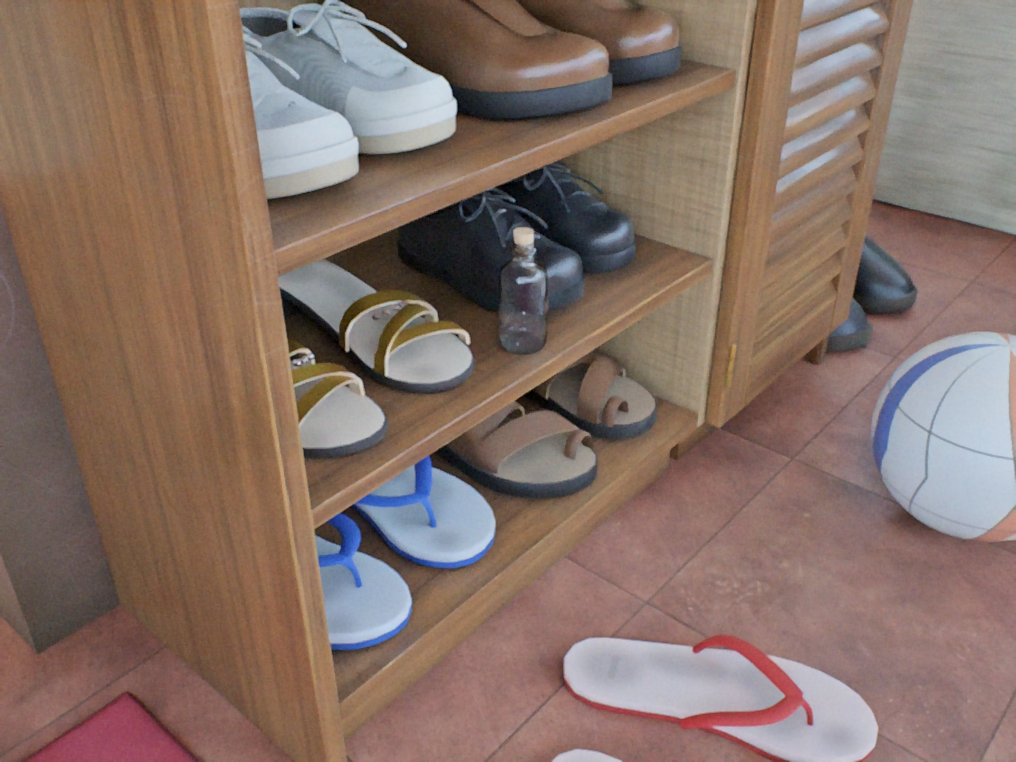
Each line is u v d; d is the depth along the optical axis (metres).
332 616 0.761
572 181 0.932
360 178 0.620
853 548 0.985
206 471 0.655
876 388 1.241
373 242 0.978
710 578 0.948
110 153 0.561
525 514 0.896
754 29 0.835
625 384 1.049
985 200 1.659
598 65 0.702
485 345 0.800
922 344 1.337
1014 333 1.363
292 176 0.566
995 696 0.826
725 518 1.025
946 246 1.615
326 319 0.793
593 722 0.804
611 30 0.776
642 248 0.963
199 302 0.562
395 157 0.654
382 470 0.662
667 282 0.899
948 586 0.938
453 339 0.786
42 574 0.843
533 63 0.694
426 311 0.787
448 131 0.652
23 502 0.804
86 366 0.724
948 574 0.952
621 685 0.818
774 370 1.109
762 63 0.841
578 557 0.974
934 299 1.452
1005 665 0.855
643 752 0.780
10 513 0.799
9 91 0.618
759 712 0.762
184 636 0.828
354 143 0.585
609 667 0.835
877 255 1.409
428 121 0.632
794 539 0.996
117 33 0.502
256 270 0.515
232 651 0.764
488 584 0.819
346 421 0.683
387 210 0.579
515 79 0.701
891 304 1.387
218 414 0.606
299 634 0.662
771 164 0.911
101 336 0.681
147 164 0.537
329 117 0.569
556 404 1.022
